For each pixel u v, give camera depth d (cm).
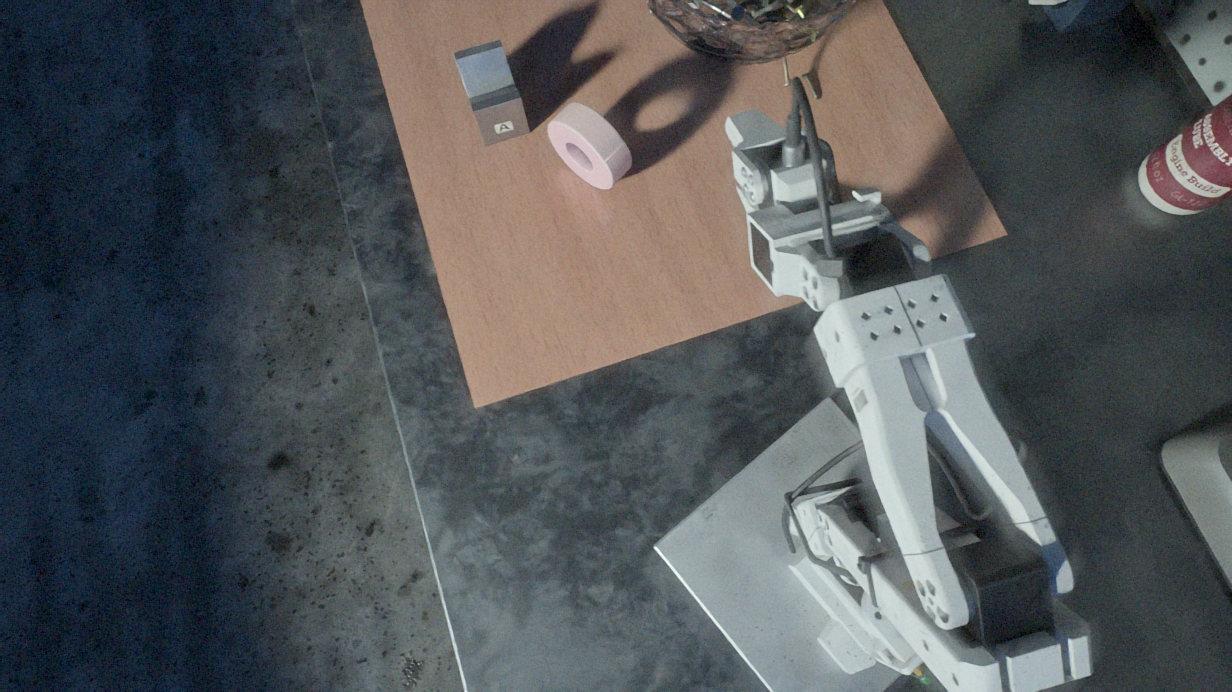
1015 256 56.8
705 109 60.0
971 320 55.2
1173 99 61.0
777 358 54.3
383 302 55.3
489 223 56.9
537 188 57.8
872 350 27.3
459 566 49.8
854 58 61.5
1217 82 57.5
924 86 60.8
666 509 51.0
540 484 51.5
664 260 56.1
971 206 57.6
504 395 52.9
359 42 62.1
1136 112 60.6
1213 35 56.7
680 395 53.4
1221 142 50.5
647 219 57.1
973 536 31.9
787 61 61.4
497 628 48.7
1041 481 51.8
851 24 62.5
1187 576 50.0
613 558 50.1
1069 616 25.9
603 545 50.3
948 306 27.9
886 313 27.9
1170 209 57.0
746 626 48.0
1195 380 54.0
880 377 27.5
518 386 53.1
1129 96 61.0
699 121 59.7
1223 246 57.1
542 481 51.5
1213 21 56.3
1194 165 53.0
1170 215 57.9
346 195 57.9
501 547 50.2
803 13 55.2
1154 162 56.6
